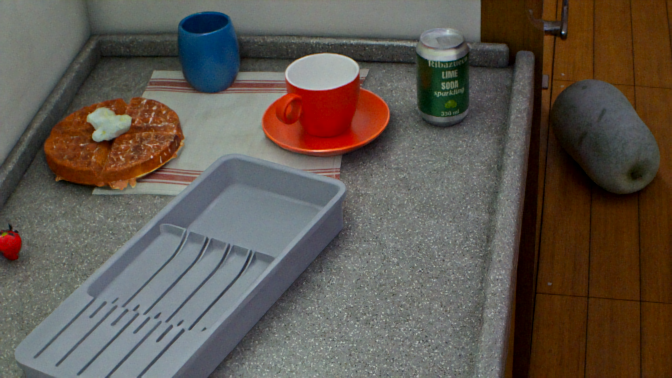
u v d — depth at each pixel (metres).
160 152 1.494
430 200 1.440
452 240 1.382
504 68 1.662
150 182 1.497
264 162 1.421
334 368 1.239
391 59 1.681
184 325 1.254
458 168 1.486
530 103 1.567
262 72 1.682
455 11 1.633
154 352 1.190
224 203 1.438
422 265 1.352
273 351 1.262
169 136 1.517
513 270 1.330
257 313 1.289
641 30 3.641
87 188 1.499
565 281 2.770
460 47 1.488
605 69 3.466
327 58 1.524
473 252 1.364
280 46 1.695
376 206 1.436
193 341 1.199
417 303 1.305
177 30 1.722
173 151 1.514
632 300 2.714
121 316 1.237
